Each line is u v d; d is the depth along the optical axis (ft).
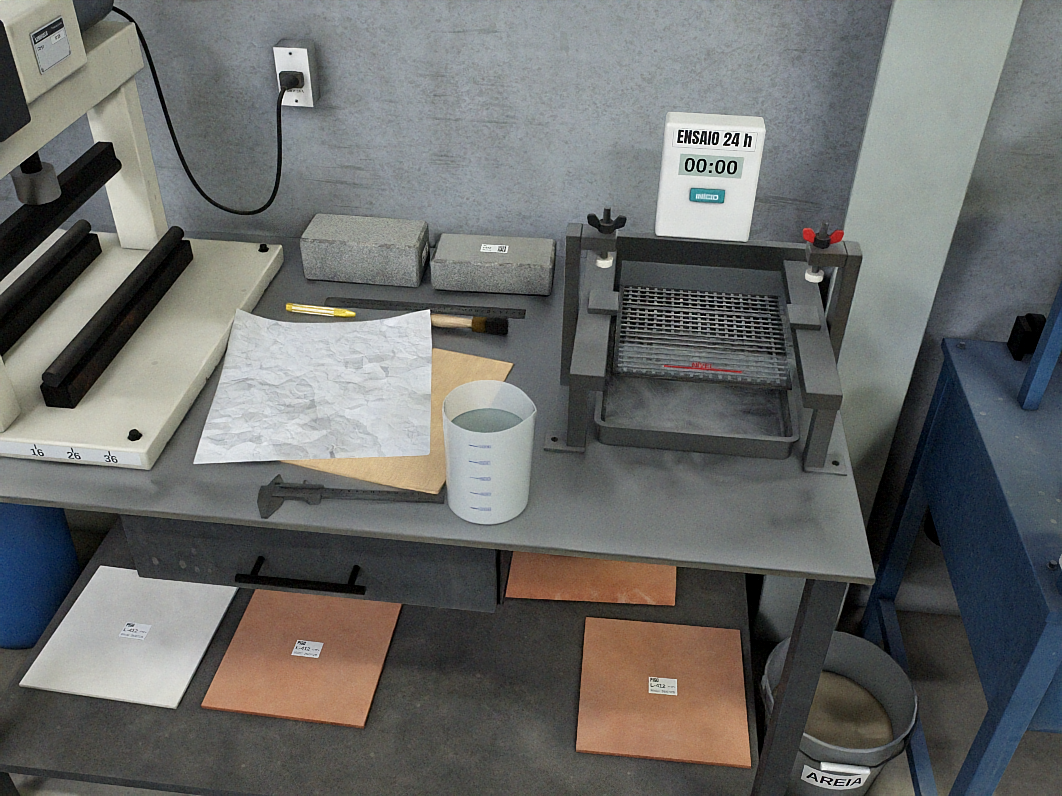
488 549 4.127
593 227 4.396
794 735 4.618
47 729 5.776
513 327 5.220
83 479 4.224
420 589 4.321
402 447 4.403
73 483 4.203
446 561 4.198
